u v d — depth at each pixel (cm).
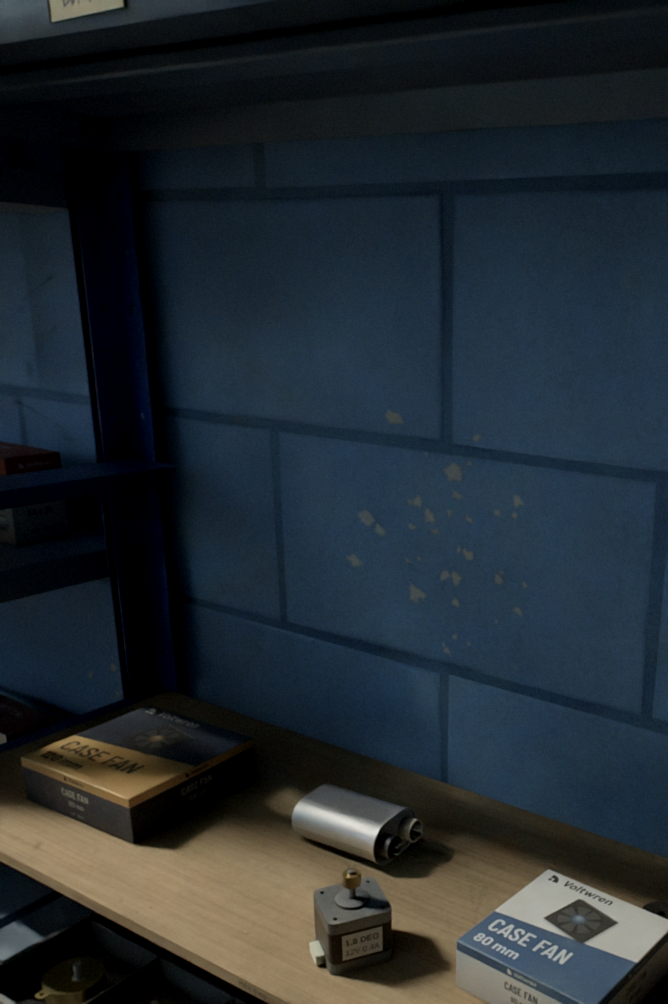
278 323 86.1
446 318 77.2
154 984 87.8
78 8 45.4
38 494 89.6
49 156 96.0
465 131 71.8
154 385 96.8
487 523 80.2
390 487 84.6
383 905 61.8
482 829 78.4
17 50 63.1
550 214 70.0
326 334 83.6
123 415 96.0
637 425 70.8
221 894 68.8
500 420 76.8
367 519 86.6
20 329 105.7
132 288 91.5
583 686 79.6
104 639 113.0
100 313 91.7
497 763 86.5
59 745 81.0
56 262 99.6
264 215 83.7
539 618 80.0
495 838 77.2
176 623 105.1
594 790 81.7
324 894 62.7
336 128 74.7
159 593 101.6
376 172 76.7
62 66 65.1
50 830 75.9
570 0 46.2
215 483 96.1
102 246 90.5
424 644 87.3
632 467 72.1
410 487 83.5
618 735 79.0
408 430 81.8
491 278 73.9
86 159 87.5
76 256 89.8
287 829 77.3
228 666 102.4
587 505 74.9
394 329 79.8
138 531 100.2
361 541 88.0
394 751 92.9
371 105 72.5
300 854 74.0
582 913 62.4
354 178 78.0
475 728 86.8
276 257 84.3
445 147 73.0
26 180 84.8
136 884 69.5
